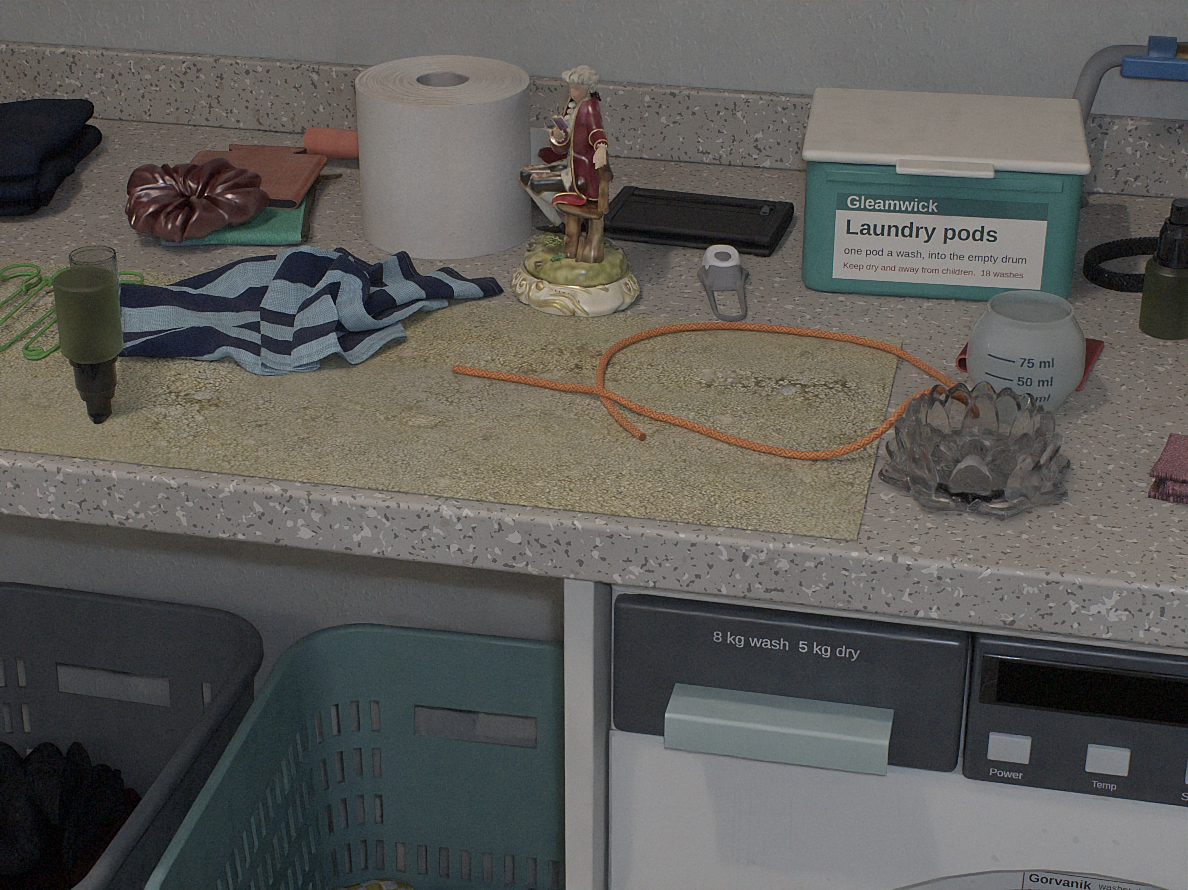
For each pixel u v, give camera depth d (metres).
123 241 1.569
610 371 1.363
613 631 1.286
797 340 1.407
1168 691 1.210
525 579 1.952
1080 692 1.222
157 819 1.661
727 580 1.184
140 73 1.794
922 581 1.157
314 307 1.400
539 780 1.878
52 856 1.846
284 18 1.764
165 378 1.353
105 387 1.285
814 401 1.324
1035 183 1.421
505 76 1.548
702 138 1.711
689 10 1.686
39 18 1.812
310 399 1.326
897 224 1.449
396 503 1.211
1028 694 1.230
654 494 1.215
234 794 1.686
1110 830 1.265
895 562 1.156
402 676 1.863
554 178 1.439
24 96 1.828
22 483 1.260
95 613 1.902
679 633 1.264
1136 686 1.213
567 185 1.438
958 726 1.252
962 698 1.245
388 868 1.945
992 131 1.470
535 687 1.842
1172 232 1.386
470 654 1.842
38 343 1.402
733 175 1.698
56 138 1.654
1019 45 1.642
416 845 1.929
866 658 1.243
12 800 1.769
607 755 1.334
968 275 1.458
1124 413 1.313
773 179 1.689
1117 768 1.236
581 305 1.436
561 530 1.193
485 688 1.852
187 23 1.785
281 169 1.649
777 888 1.337
